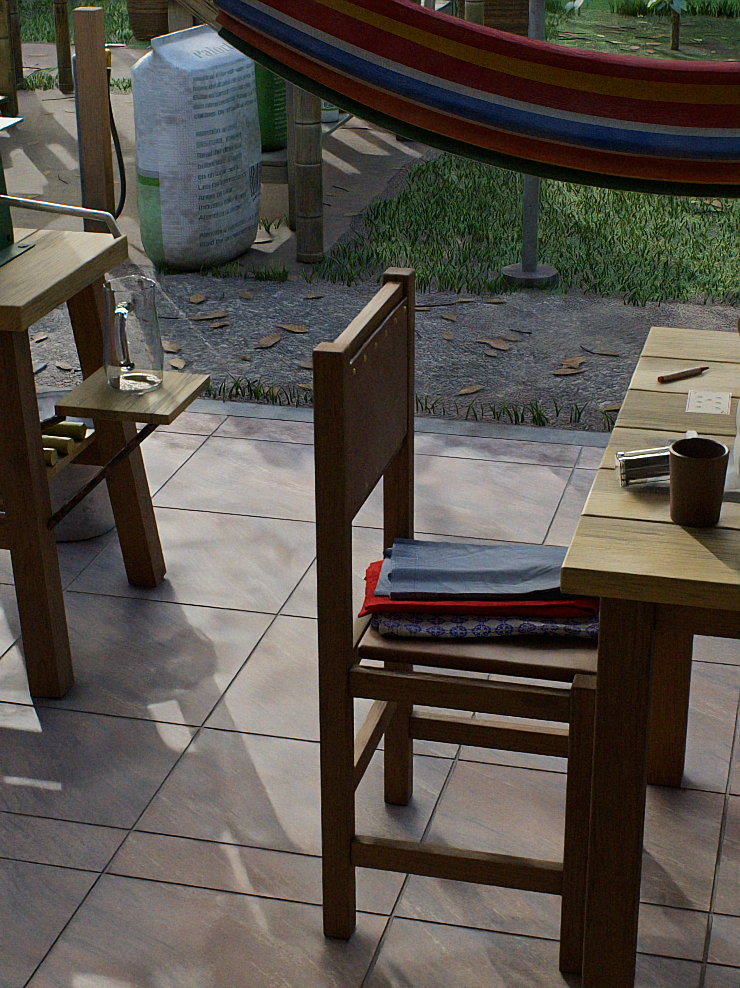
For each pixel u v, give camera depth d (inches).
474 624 96.91
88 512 151.27
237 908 104.28
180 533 153.51
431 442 173.08
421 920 103.24
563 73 154.36
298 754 120.05
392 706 108.59
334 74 156.42
